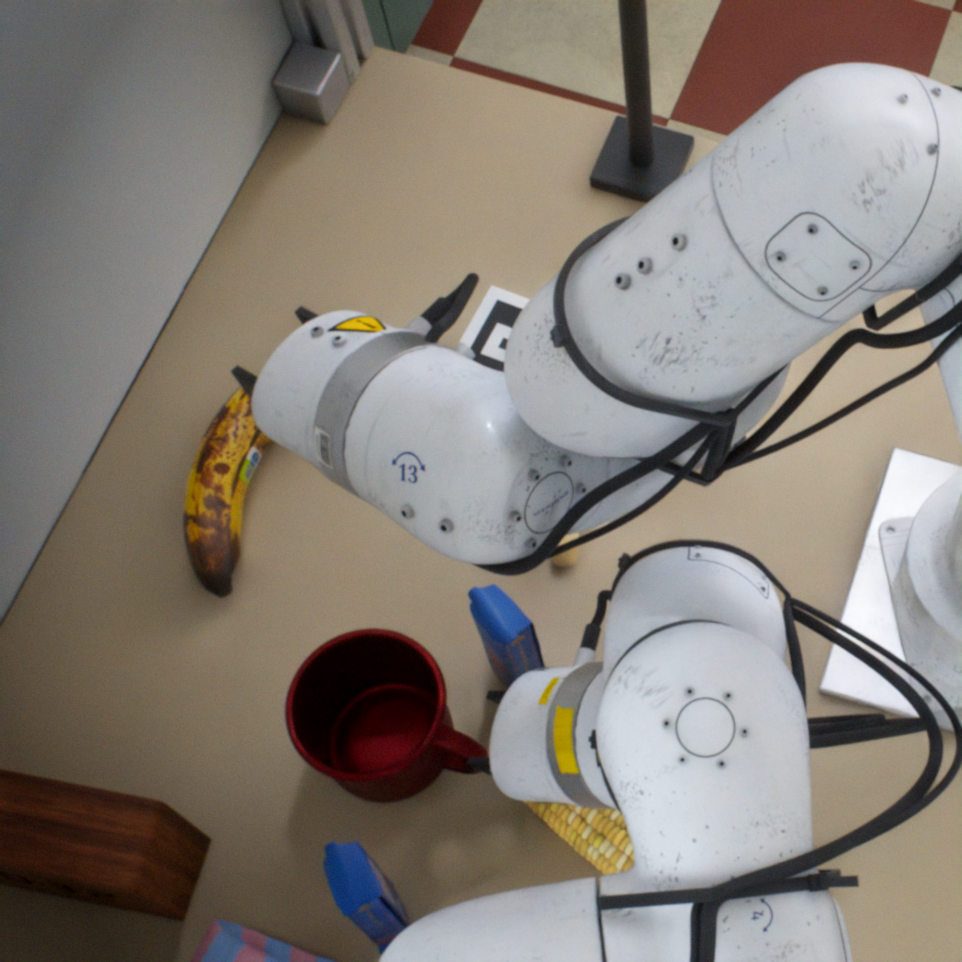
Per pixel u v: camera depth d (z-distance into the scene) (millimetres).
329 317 734
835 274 543
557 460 663
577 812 923
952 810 975
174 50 1004
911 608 965
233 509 1009
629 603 707
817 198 526
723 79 2144
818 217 529
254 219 1129
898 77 544
